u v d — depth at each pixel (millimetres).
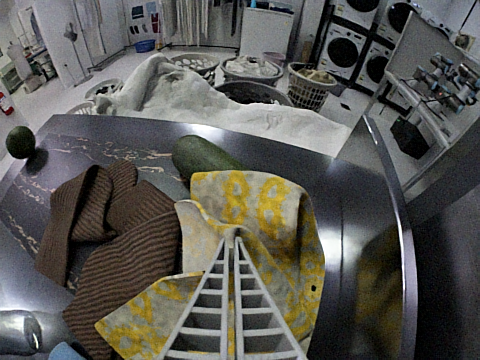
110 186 196
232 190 159
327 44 1992
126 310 118
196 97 549
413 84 850
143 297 128
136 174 214
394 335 65
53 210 160
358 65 2060
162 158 235
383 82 1249
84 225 157
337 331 128
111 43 2695
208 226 165
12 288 103
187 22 2201
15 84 2872
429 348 53
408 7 885
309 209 159
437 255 89
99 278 139
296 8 2039
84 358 88
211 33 2787
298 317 116
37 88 2535
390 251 105
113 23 2417
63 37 1543
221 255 99
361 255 143
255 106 584
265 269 117
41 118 1695
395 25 1211
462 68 358
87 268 144
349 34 1704
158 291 132
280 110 575
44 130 272
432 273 88
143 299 127
